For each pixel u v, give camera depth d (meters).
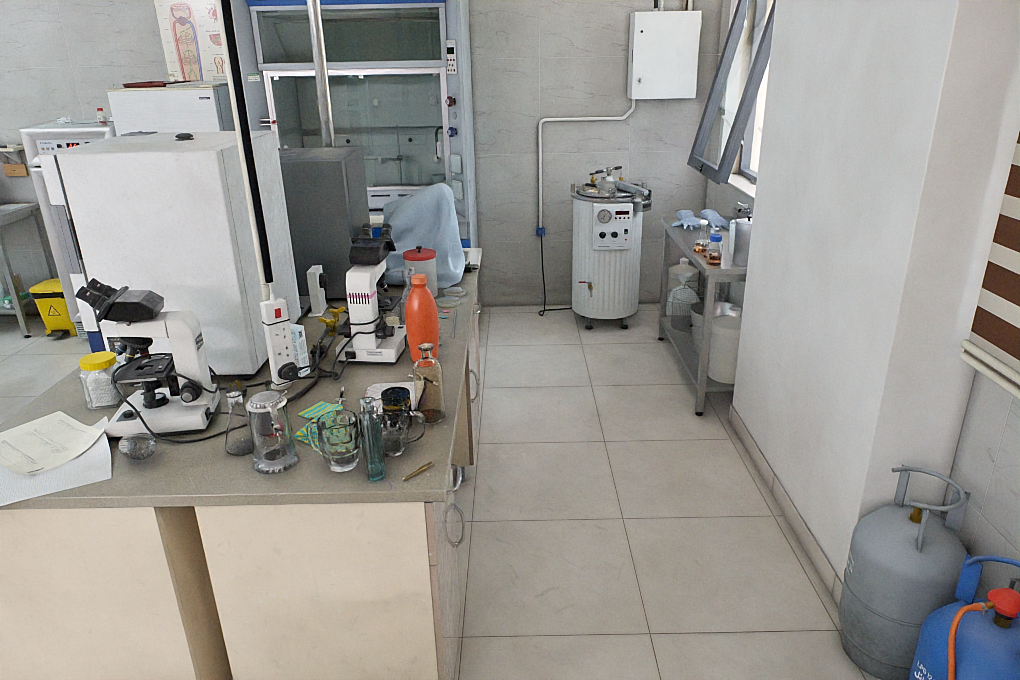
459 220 4.117
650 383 3.959
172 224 1.900
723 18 4.416
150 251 1.928
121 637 1.709
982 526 2.030
